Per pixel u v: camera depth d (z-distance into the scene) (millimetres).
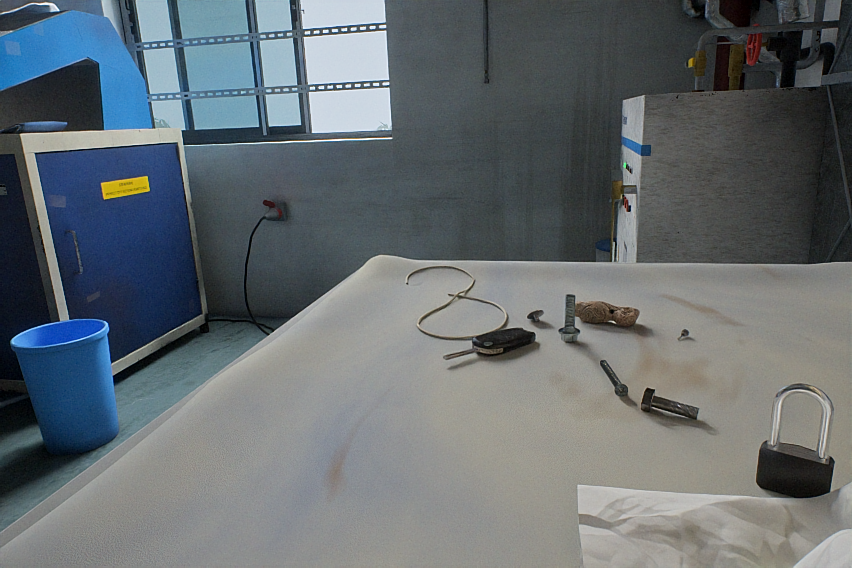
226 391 546
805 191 1331
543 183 3013
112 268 2645
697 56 1390
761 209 1360
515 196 3062
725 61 2313
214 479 428
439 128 3057
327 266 3404
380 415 511
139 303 2816
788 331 659
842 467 410
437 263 998
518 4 2821
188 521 384
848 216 1128
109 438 2207
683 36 2703
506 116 2967
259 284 3534
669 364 588
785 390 373
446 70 2973
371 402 536
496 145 3015
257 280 3530
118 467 432
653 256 1441
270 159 3308
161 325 2971
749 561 316
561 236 3064
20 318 2426
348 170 3224
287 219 3377
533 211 3062
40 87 2661
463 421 495
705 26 2674
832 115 1196
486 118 2991
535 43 2849
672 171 1381
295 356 633
